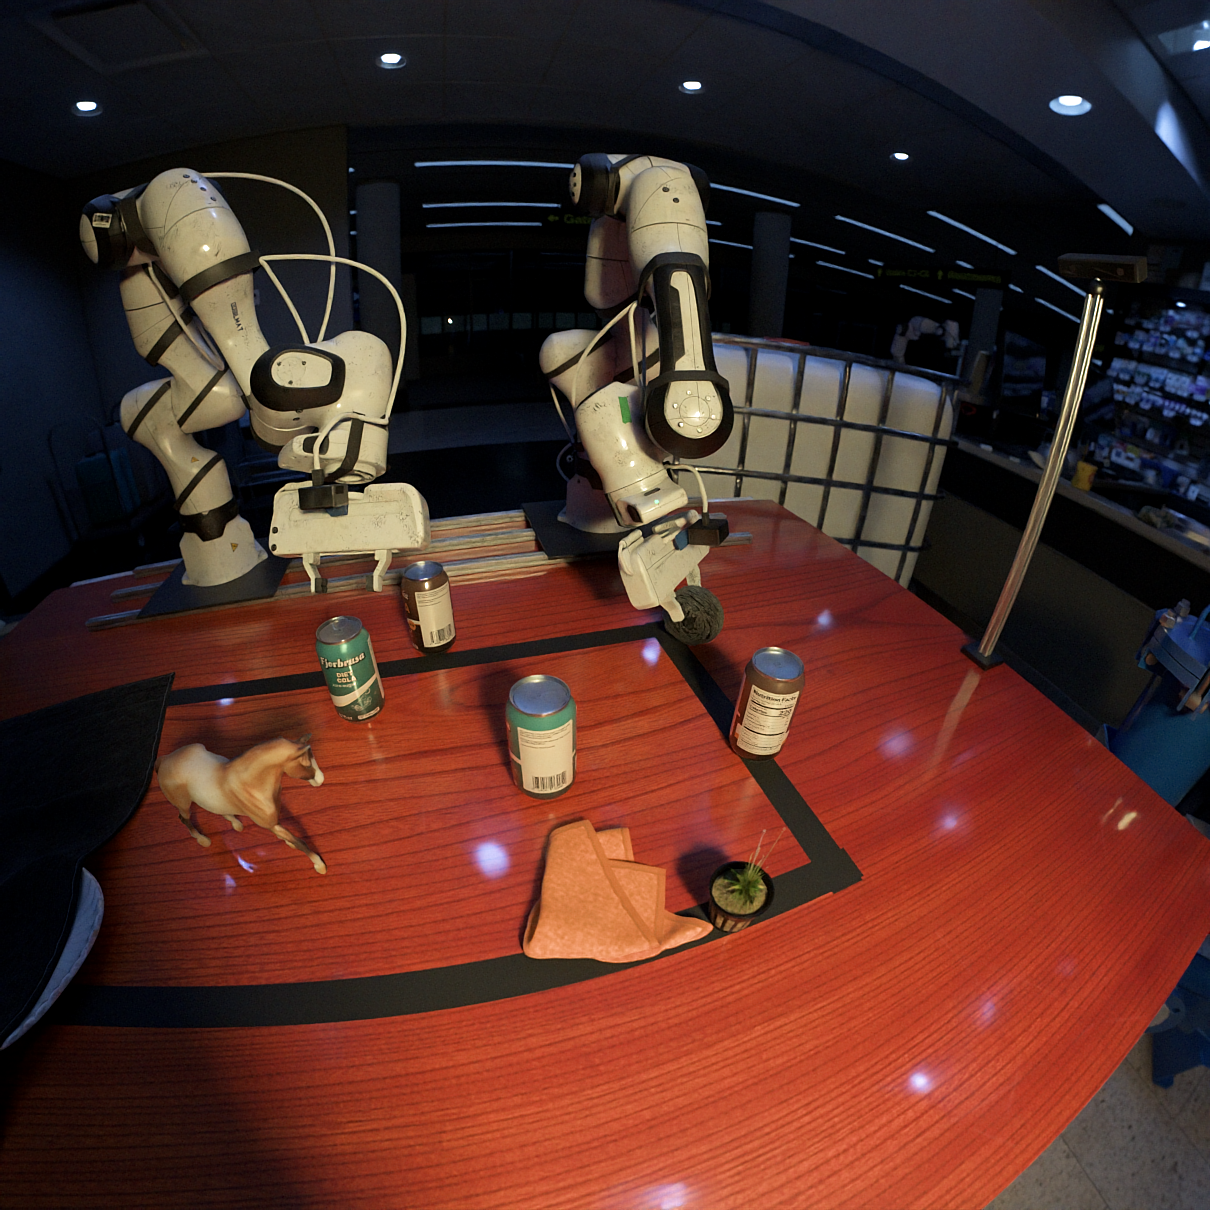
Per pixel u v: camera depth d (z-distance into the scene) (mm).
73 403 2501
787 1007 320
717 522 655
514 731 455
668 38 1664
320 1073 257
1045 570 1618
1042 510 574
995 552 1857
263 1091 235
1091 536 1394
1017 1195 463
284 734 556
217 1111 213
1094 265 395
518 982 343
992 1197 169
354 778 511
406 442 5124
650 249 543
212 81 1509
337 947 349
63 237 2045
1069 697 1541
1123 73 842
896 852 439
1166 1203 356
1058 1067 230
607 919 382
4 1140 142
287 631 743
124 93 1328
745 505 1278
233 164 2341
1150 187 1360
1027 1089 224
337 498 484
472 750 560
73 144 1557
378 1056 277
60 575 2439
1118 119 1027
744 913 356
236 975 307
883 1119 233
